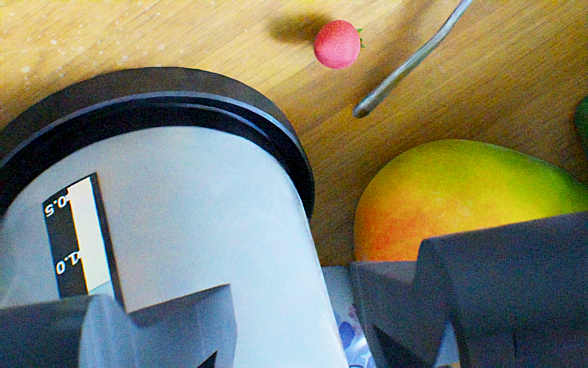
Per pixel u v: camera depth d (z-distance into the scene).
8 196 0.369
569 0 0.442
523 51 0.455
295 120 0.433
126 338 0.097
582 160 0.534
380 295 0.127
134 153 0.350
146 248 0.316
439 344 0.093
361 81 0.431
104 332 0.091
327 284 0.506
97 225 0.326
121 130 0.361
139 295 0.302
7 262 0.348
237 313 0.300
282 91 0.418
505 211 0.399
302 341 0.305
